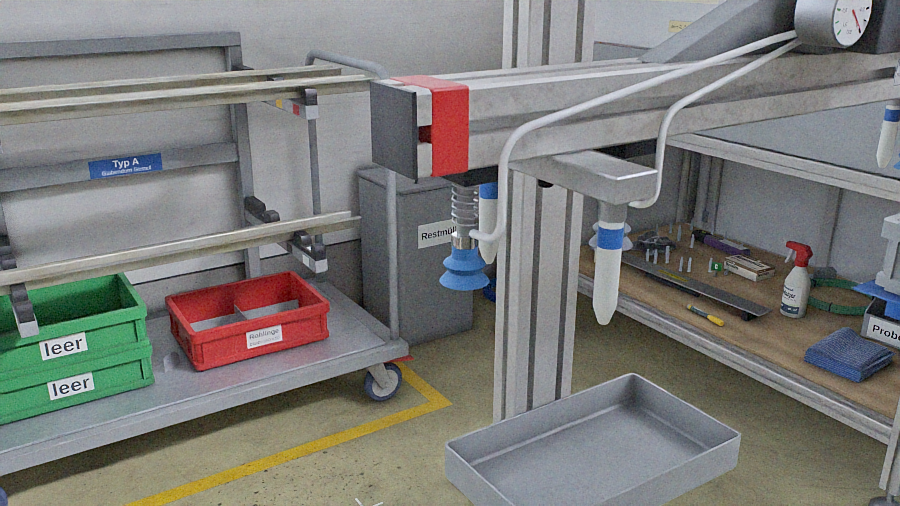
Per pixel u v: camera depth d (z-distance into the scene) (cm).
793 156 193.3
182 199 244.6
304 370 214.2
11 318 206.8
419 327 269.2
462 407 233.9
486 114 41.5
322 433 221.0
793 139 191.4
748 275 267.0
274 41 245.7
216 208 251.5
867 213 273.7
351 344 227.3
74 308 214.9
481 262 46.2
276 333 220.5
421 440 217.9
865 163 177.5
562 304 94.2
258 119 250.3
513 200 86.0
